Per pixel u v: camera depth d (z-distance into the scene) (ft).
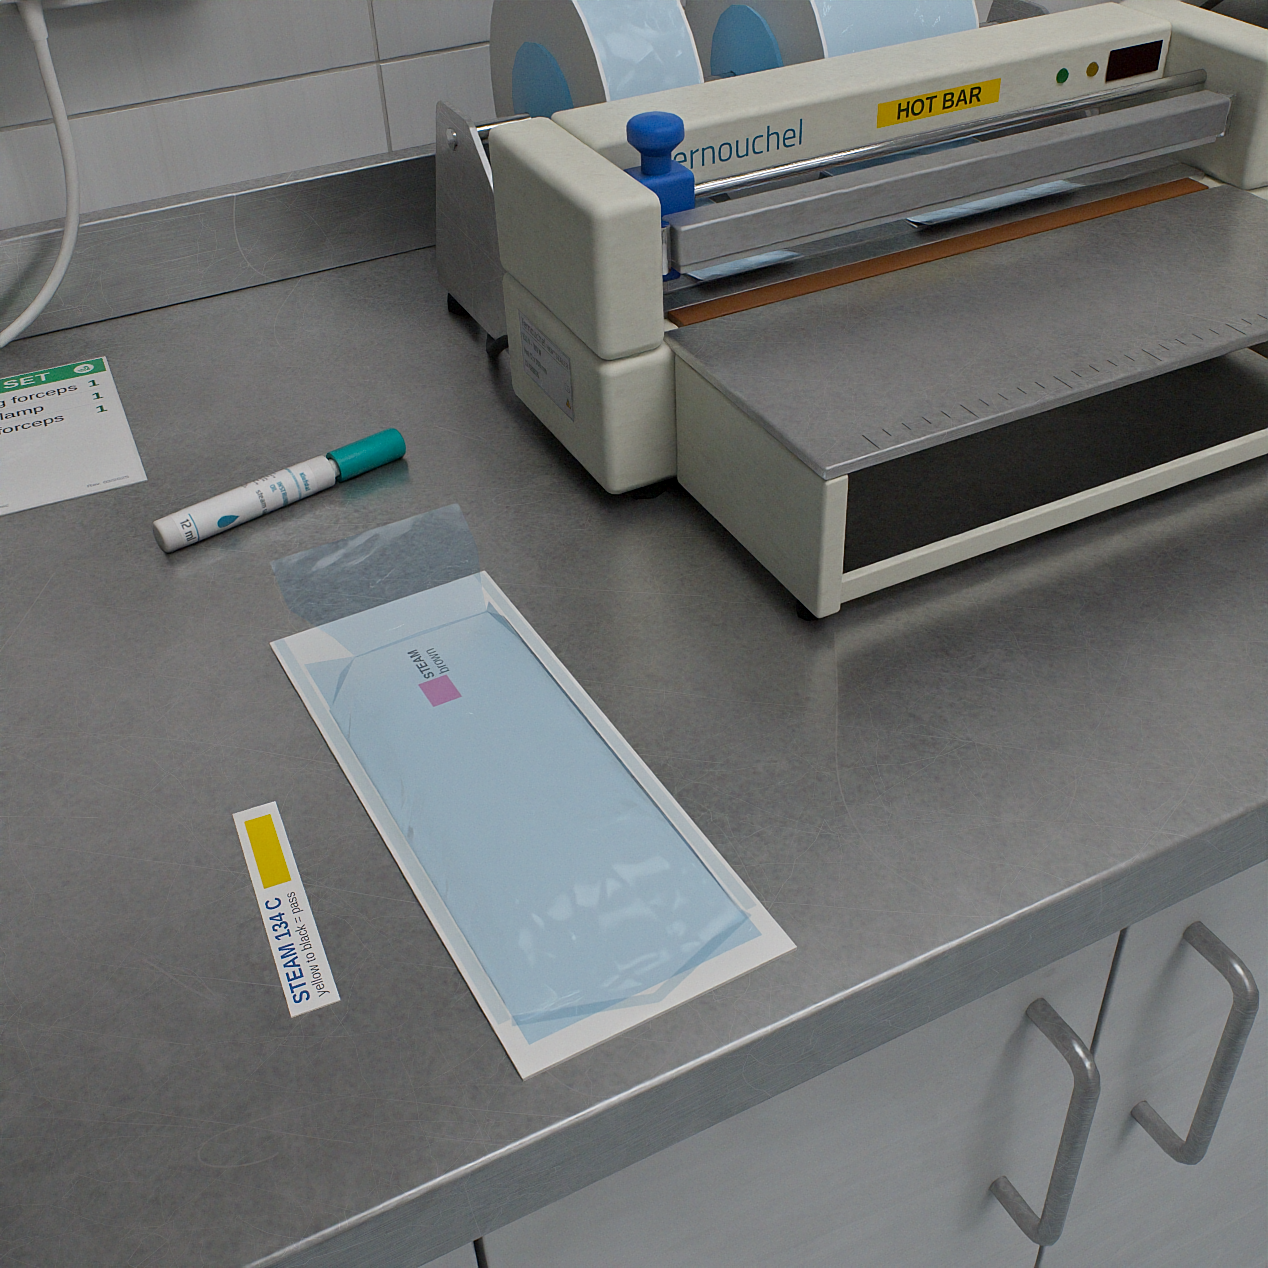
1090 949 1.914
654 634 2.028
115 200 2.806
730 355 2.096
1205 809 1.732
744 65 2.700
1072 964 1.914
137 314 2.881
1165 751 1.812
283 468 2.406
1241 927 2.096
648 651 1.999
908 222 2.448
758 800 1.766
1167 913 1.961
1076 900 1.652
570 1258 1.727
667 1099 1.481
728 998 1.537
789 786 1.784
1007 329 2.133
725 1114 1.550
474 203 2.556
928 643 1.994
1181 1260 2.797
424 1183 1.379
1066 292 2.224
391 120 2.970
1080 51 2.487
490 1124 1.427
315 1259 1.350
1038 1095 2.087
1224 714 1.862
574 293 2.115
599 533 2.228
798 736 1.854
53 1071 1.490
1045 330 2.127
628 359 2.130
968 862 1.677
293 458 2.430
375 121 2.956
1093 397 2.509
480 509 2.291
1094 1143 2.280
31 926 1.644
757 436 1.988
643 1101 1.462
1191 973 2.102
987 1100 2.018
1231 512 2.221
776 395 2.000
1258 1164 2.699
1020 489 2.289
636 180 2.045
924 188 2.245
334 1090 1.462
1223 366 2.582
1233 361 2.595
